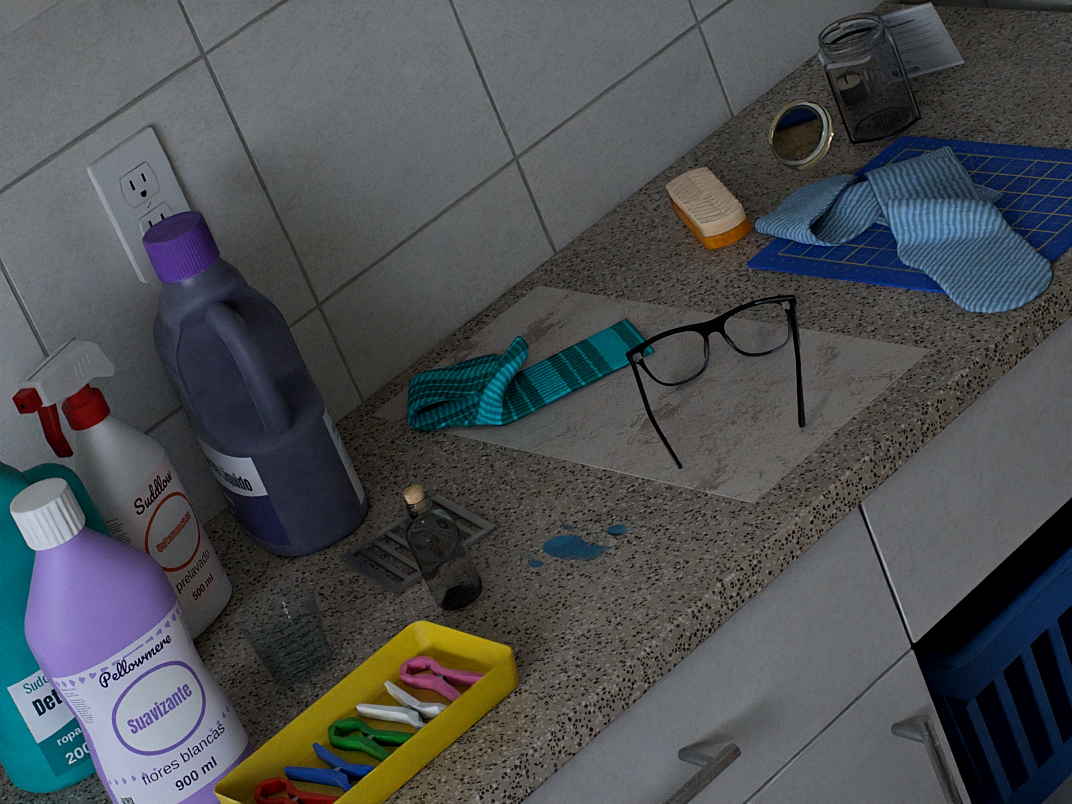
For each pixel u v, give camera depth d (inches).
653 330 104.82
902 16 111.18
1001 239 100.60
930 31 112.00
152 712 87.51
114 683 86.65
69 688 86.55
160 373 103.20
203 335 98.62
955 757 109.88
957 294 98.60
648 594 90.43
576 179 113.46
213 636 97.97
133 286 102.09
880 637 95.01
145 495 96.28
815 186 109.39
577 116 113.10
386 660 91.14
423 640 91.77
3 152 98.37
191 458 104.42
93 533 86.36
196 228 97.55
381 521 100.40
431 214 109.47
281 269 105.73
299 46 104.99
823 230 106.00
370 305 108.31
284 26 104.50
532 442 101.14
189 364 98.74
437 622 93.55
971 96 111.49
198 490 104.77
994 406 96.91
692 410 98.97
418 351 109.91
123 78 100.80
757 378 99.19
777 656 92.31
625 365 103.19
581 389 103.07
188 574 97.72
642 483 96.19
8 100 98.24
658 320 105.33
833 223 106.15
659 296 106.96
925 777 97.16
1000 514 97.75
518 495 98.49
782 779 93.13
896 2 122.66
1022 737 104.41
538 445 100.80
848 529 93.50
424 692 90.06
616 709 87.52
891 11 120.89
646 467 96.89
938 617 96.56
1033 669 103.91
